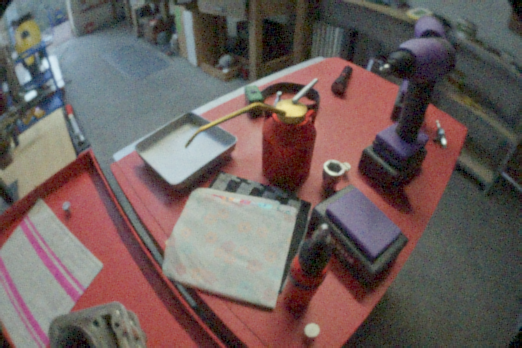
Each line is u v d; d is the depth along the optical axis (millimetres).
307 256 191
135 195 387
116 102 2164
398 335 909
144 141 431
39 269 271
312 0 1977
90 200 365
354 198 320
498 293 930
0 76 686
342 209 309
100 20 4626
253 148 457
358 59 2146
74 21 4137
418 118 332
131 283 281
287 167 371
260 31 1801
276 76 663
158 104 2093
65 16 7406
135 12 3165
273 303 274
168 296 275
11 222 317
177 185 366
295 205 367
